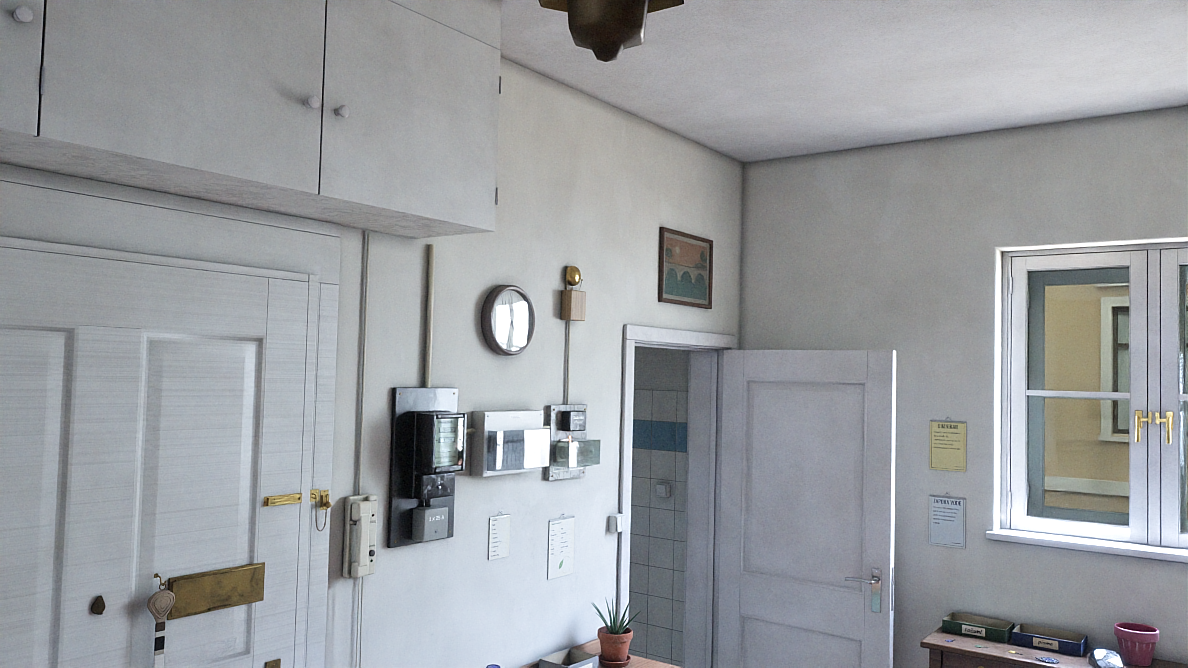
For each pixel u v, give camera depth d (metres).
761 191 4.457
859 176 4.167
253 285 2.284
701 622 4.387
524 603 3.168
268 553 2.313
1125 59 2.961
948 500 3.861
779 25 2.751
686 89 3.386
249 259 2.293
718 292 4.312
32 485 1.874
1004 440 3.838
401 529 2.697
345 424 2.554
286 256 2.380
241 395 2.259
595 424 3.511
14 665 1.845
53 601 1.910
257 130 1.963
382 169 2.242
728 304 4.392
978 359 3.822
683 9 2.650
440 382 2.850
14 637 1.846
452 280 2.895
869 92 3.366
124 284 2.025
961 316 3.871
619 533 3.629
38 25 1.612
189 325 2.147
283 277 2.353
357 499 2.559
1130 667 3.277
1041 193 3.710
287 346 2.362
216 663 2.199
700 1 2.590
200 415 2.172
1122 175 3.542
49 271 1.900
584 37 0.784
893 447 3.826
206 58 1.869
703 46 2.942
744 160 4.466
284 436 2.353
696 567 4.418
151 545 2.075
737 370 4.283
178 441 2.127
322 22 2.101
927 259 3.967
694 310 4.129
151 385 2.080
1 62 1.565
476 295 2.983
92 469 1.967
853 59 3.025
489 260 3.035
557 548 3.311
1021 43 2.846
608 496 3.578
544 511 3.259
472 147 2.498
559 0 0.843
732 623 4.233
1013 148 3.782
